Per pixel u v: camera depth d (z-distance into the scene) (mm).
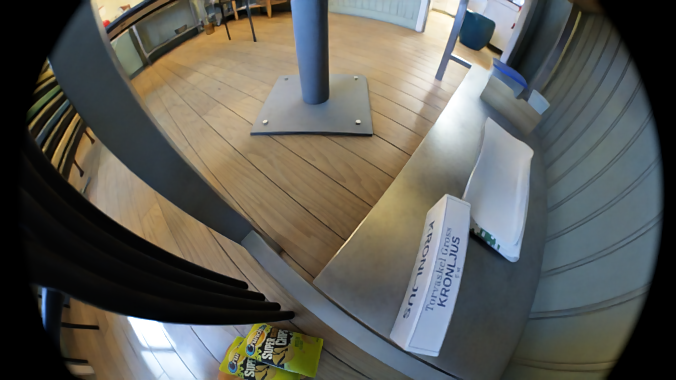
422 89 809
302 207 499
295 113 665
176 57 1398
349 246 256
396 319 204
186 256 416
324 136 623
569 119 278
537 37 594
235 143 610
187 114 722
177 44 1945
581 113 213
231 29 1700
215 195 183
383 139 624
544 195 303
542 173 337
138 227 439
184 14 1607
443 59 769
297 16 394
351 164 569
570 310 111
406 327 166
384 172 559
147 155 95
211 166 562
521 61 955
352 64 908
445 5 3195
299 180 539
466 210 213
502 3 1009
